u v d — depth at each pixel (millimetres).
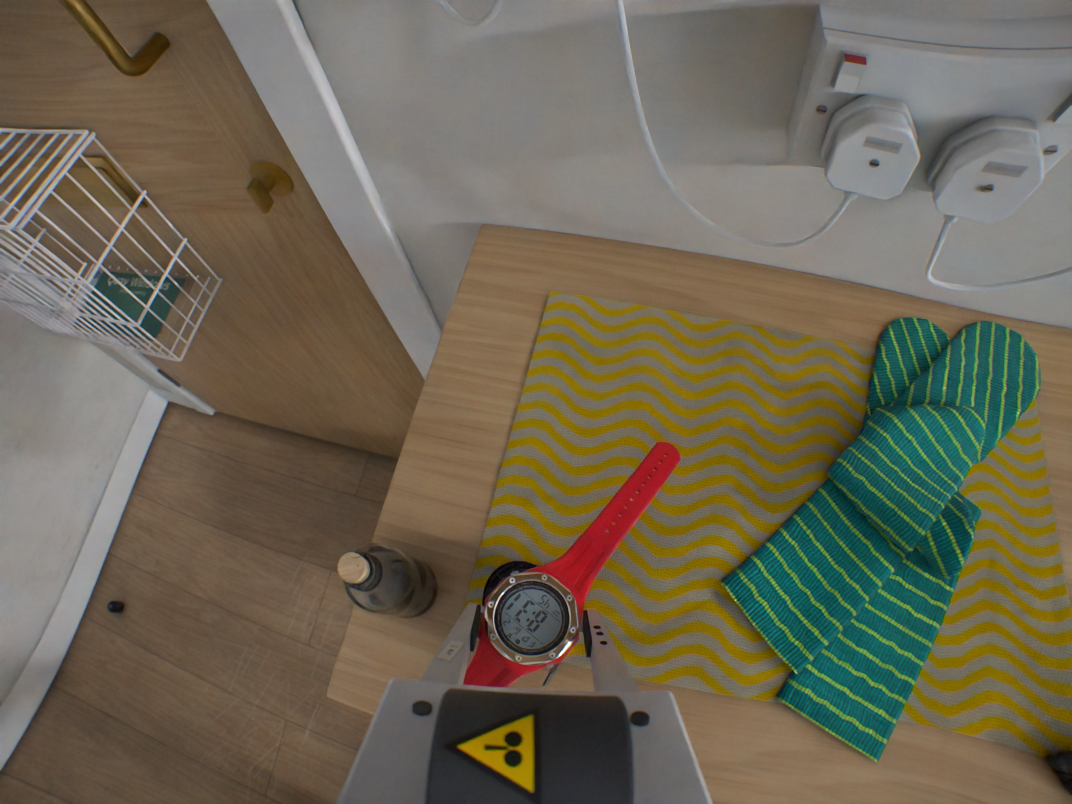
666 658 324
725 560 345
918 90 233
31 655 1174
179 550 1356
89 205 608
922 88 231
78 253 763
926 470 334
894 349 386
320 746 1116
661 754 138
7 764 1158
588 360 417
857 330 402
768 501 357
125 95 420
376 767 128
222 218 580
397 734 142
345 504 1363
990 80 218
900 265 387
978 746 274
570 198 435
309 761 1103
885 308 406
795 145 291
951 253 357
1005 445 346
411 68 351
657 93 325
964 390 362
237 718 1156
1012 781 266
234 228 594
